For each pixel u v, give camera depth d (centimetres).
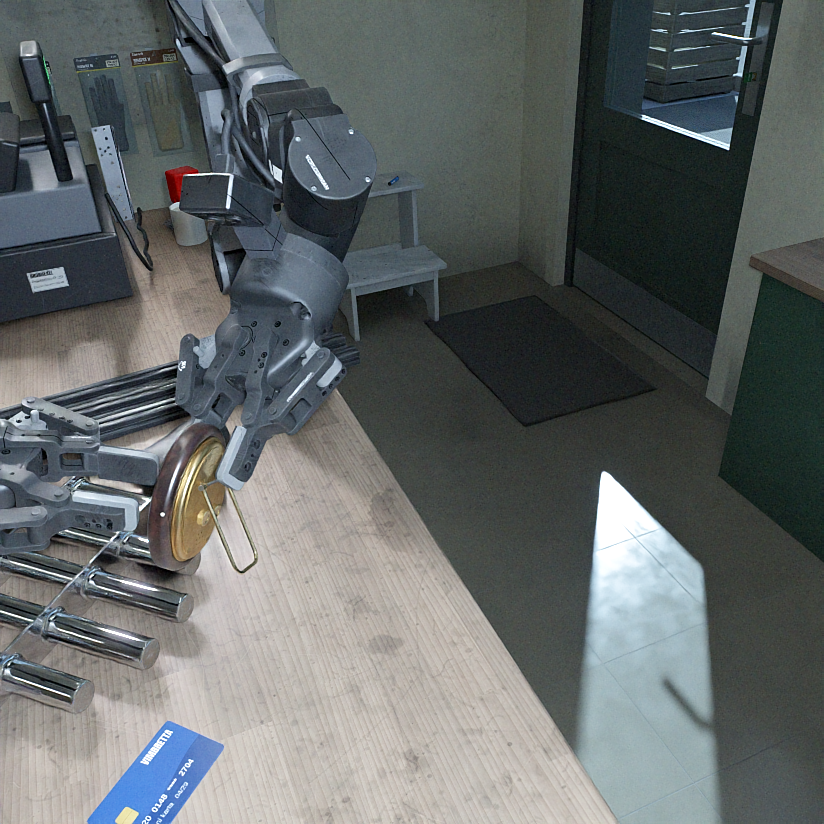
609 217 295.0
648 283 281.7
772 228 214.5
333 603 69.2
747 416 207.0
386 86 292.8
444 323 306.9
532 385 267.0
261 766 56.6
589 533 207.1
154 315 117.8
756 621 180.7
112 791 55.4
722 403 251.0
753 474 210.4
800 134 198.7
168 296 123.2
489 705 60.0
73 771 56.9
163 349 109.0
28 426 52.9
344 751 57.3
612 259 299.8
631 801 147.1
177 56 259.1
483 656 63.8
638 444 238.2
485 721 58.9
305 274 53.5
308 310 53.7
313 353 52.5
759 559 196.8
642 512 213.0
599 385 265.2
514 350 287.1
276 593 70.4
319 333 54.3
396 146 306.0
